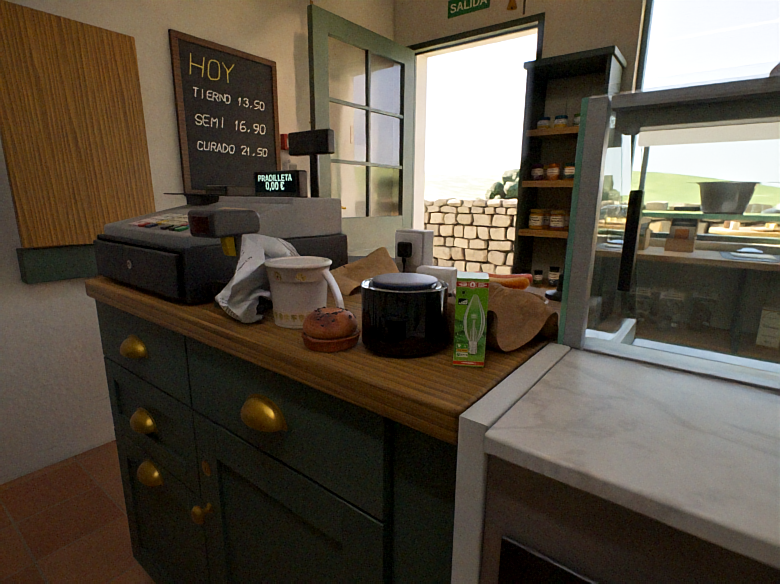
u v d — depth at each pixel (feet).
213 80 6.664
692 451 1.114
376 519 1.712
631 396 1.423
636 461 1.068
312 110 7.793
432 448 1.521
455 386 1.480
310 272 2.030
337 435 1.757
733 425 1.247
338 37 7.951
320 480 1.882
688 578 0.971
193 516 2.542
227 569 2.645
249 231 2.303
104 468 5.631
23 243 4.866
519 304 1.958
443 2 9.054
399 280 1.762
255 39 7.172
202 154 6.691
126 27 5.673
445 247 19.039
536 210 7.852
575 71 7.466
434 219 19.042
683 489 0.966
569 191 8.106
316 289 2.083
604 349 1.832
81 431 5.924
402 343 1.701
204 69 6.529
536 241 8.651
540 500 1.167
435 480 1.538
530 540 1.207
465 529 1.327
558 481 1.078
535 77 7.560
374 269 3.124
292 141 3.354
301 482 1.976
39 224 4.959
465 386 1.481
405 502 1.650
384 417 1.580
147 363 2.851
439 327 1.759
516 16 8.206
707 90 1.452
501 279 2.973
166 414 2.802
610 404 1.365
